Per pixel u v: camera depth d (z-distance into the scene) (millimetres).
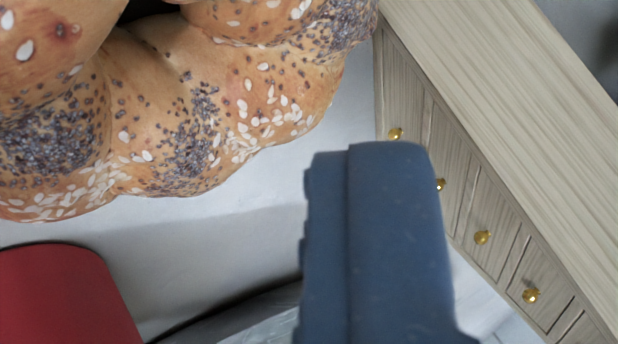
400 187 52
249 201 193
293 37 113
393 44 156
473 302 464
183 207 177
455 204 174
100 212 159
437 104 151
